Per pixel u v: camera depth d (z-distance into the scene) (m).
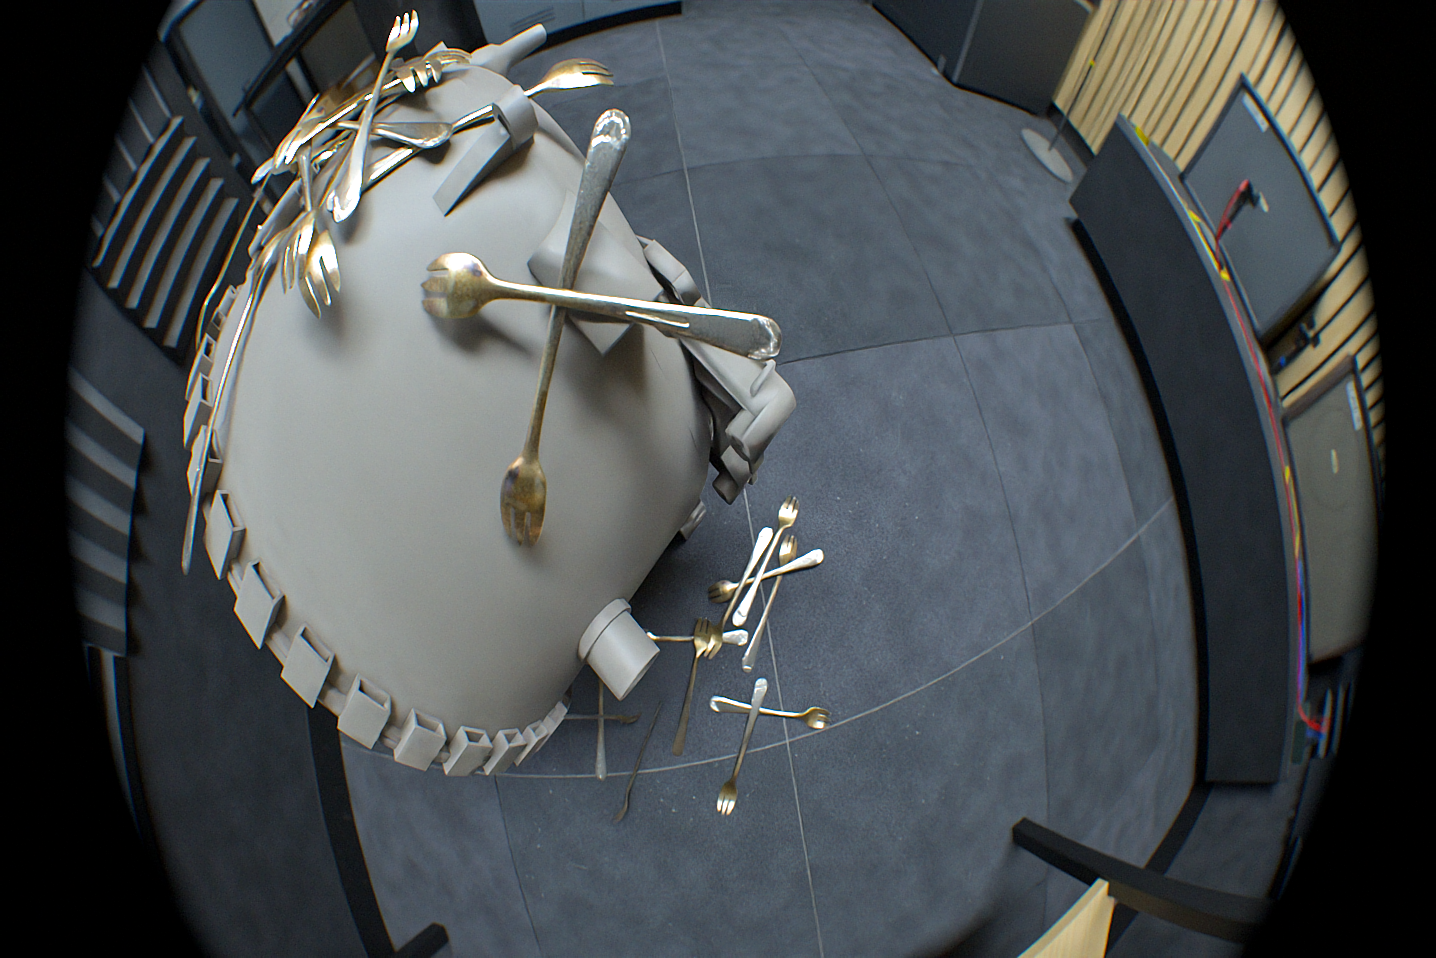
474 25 1.123
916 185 0.835
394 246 0.130
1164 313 0.531
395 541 0.142
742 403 0.244
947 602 0.548
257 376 0.094
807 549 0.578
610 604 0.281
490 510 0.174
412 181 0.132
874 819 0.451
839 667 0.526
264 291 0.098
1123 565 0.541
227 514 0.074
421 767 0.154
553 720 0.313
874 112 0.941
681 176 0.822
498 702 0.209
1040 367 0.680
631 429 0.223
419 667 0.157
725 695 0.517
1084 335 0.716
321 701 0.114
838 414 0.642
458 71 0.155
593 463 0.211
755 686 0.513
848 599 0.555
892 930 0.379
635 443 0.229
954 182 0.854
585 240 0.156
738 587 0.551
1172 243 0.445
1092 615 0.518
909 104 0.978
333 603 0.120
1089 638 0.505
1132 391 0.672
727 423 0.292
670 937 0.392
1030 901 0.348
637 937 0.389
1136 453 0.618
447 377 0.150
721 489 0.378
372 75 0.881
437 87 0.143
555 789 0.466
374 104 0.117
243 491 0.087
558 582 0.218
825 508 0.596
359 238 0.121
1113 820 0.362
